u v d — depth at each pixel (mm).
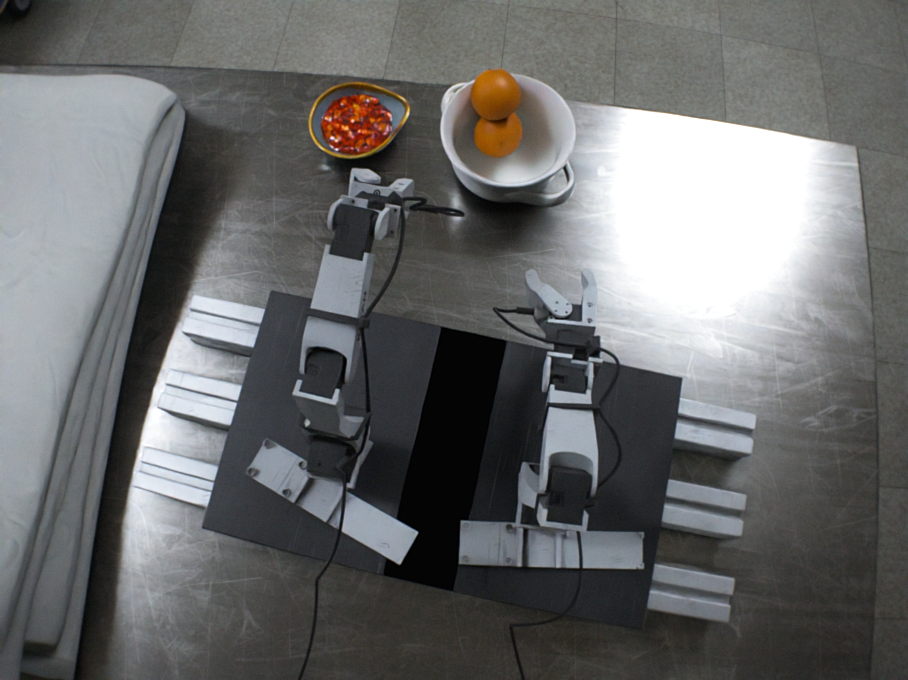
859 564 636
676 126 778
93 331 648
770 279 724
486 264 730
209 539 651
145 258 727
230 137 778
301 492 614
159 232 744
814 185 757
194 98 795
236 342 665
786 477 663
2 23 1938
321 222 745
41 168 661
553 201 693
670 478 665
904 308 1641
